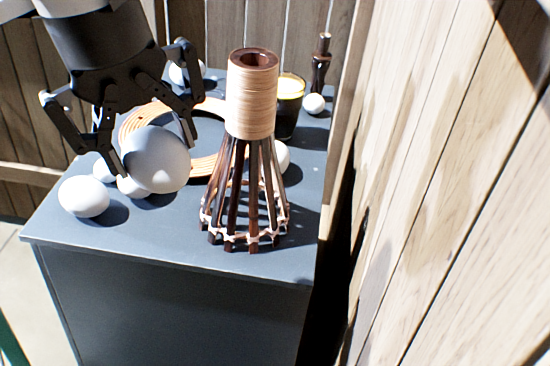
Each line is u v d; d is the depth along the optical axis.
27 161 1.745
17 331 1.641
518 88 0.257
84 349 0.927
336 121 1.407
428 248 0.377
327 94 1.073
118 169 0.448
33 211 1.930
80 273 0.756
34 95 1.540
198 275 0.712
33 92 1.532
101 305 0.810
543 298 0.198
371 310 0.573
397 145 0.578
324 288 1.297
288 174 0.853
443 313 0.318
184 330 0.822
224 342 0.829
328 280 1.215
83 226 0.724
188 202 0.780
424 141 0.447
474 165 0.305
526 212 0.225
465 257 0.295
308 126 0.972
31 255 1.888
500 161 0.266
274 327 0.774
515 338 0.216
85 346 0.918
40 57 1.445
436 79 0.439
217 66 1.439
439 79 0.428
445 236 0.340
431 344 0.332
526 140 0.237
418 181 0.445
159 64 0.412
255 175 0.642
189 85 0.458
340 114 1.389
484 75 0.313
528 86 0.245
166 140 0.455
